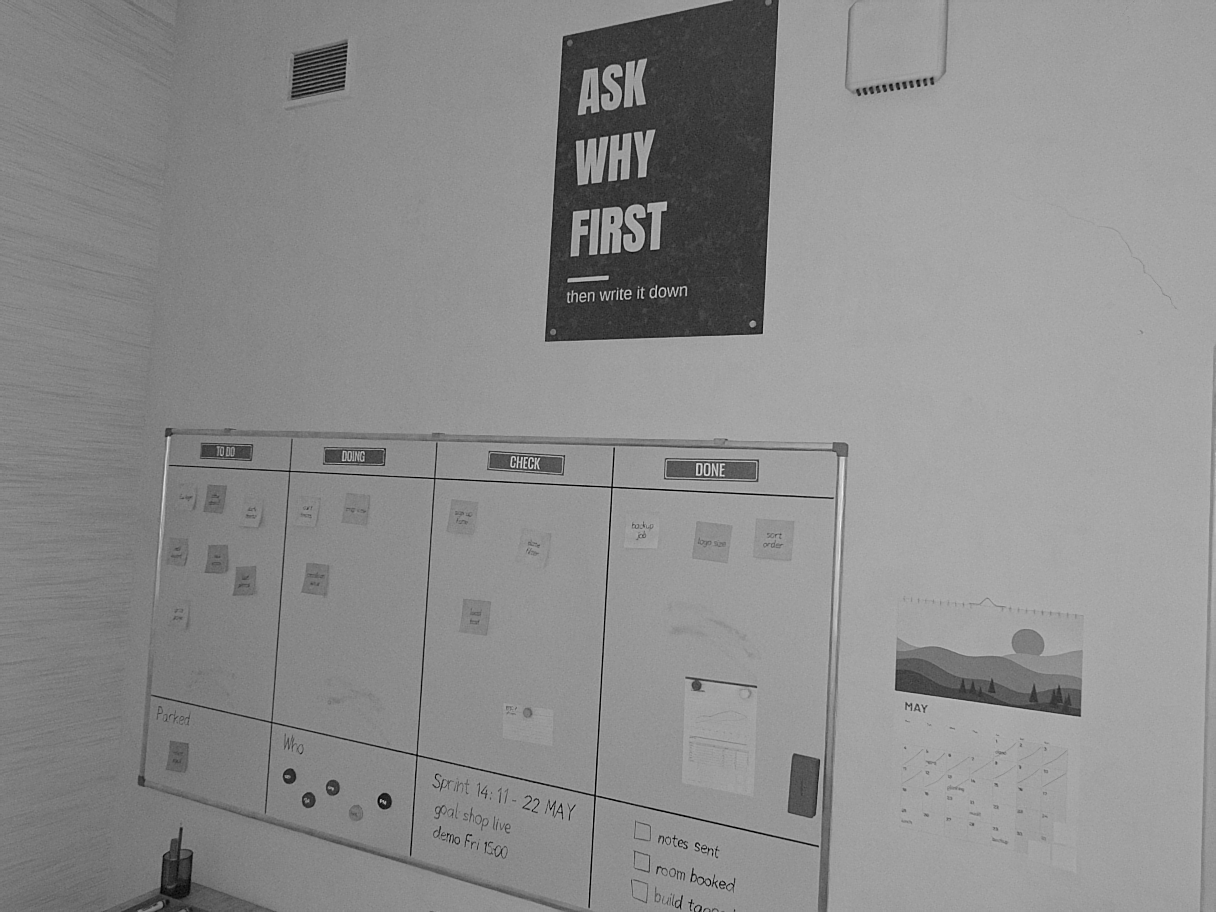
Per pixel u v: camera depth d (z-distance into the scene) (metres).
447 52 2.122
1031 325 1.512
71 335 2.329
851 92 1.654
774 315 1.717
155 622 2.429
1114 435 1.446
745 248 1.733
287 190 2.333
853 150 1.669
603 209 1.881
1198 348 1.402
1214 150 1.410
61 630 2.329
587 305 1.883
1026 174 1.532
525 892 1.860
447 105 2.111
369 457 2.127
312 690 2.162
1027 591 1.489
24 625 2.242
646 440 1.800
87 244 2.361
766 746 1.655
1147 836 1.390
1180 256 1.422
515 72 2.029
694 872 1.701
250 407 2.341
